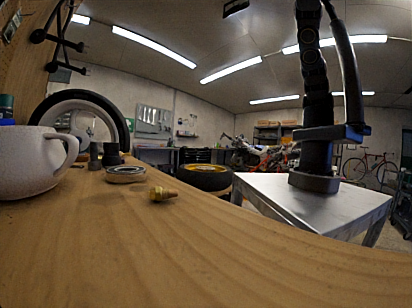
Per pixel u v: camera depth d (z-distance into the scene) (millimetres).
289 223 180
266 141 4447
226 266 57
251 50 1570
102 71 1837
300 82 2171
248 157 2947
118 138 662
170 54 1706
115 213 94
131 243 65
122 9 809
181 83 2841
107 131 2123
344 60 208
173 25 1175
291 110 3756
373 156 2084
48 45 317
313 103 306
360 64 1067
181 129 3451
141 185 175
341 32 187
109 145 248
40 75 357
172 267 54
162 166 2730
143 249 63
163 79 2629
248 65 1961
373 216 153
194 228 91
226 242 77
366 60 930
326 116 274
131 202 120
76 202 94
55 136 87
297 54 1431
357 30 612
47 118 377
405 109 1233
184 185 195
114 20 929
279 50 1451
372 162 2105
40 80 373
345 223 129
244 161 3244
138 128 2559
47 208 68
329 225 132
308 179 287
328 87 265
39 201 71
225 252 68
